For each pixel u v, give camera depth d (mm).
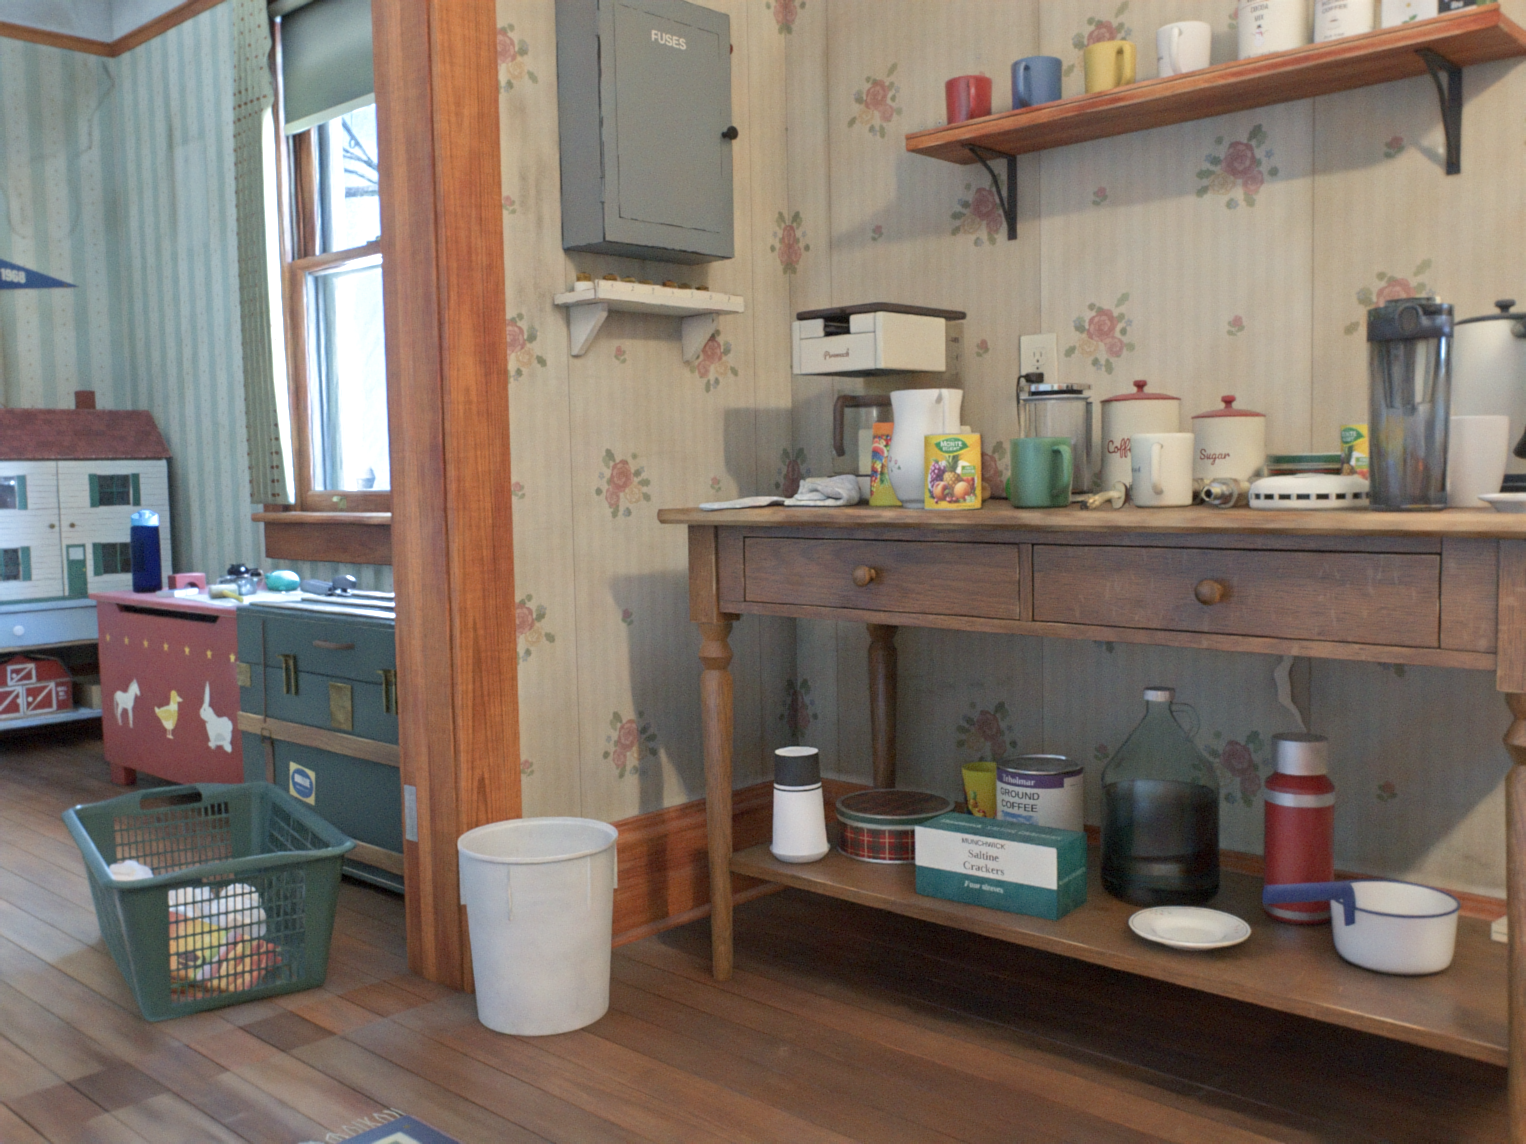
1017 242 2372
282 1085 1888
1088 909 1936
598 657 2402
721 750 2206
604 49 2222
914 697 2584
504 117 2221
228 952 2263
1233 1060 1905
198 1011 2146
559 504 2328
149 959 2085
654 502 2485
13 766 4060
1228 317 2128
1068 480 1795
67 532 4305
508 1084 1877
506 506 2224
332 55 3838
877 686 2516
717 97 2408
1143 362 2228
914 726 2589
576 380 2346
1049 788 2081
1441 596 1450
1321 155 2017
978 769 2318
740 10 2603
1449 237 1907
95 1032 2083
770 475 2706
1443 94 1848
